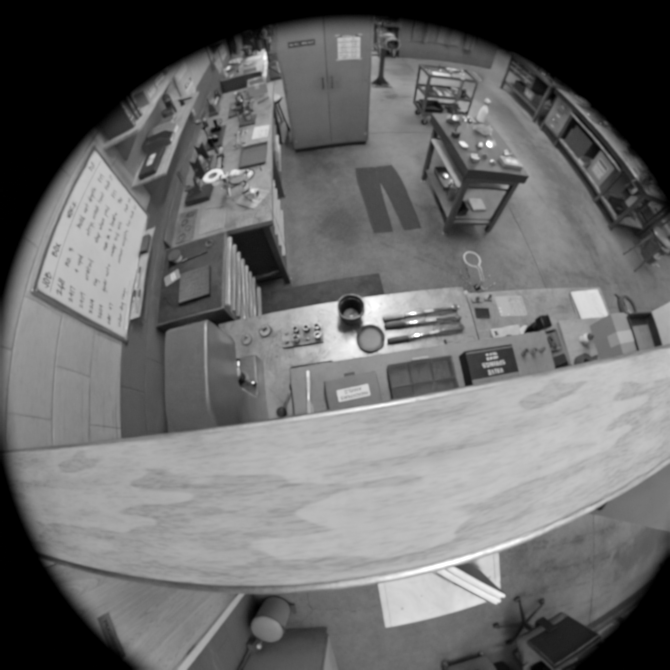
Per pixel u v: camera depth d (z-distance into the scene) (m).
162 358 1.529
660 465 0.219
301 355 1.511
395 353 0.889
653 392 0.216
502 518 0.197
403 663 1.837
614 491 0.217
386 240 2.639
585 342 0.936
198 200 1.678
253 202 1.679
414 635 1.907
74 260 0.793
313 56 1.689
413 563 0.191
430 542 0.195
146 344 1.372
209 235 1.639
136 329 1.284
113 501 0.197
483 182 1.942
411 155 2.933
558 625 1.364
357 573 0.190
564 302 1.700
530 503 0.199
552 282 2.576
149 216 1.355
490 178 1.860
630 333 0.828
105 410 0.985
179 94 1.448
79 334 0.857
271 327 1.544
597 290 1.722
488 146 1.859
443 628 1.915
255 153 1.809
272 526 0.197
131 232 1.194
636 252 2.511
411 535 0.196
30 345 0.595
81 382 0.855
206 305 1.471
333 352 1.514
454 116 1.892
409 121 3.122
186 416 0.800
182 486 0.202
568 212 2.820
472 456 0.208
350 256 2.599
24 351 0.567
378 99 3.271
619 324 0.836
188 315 1.464
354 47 1.636
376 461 0.207
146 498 0.199
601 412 0.213
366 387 0.827
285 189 2.799
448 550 0.193
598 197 2.776
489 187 2.050
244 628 1.625
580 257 2.666
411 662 1.837
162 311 1.469
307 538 0.196
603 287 2.591
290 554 0.193
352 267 2.574
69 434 0.749
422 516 0.199
